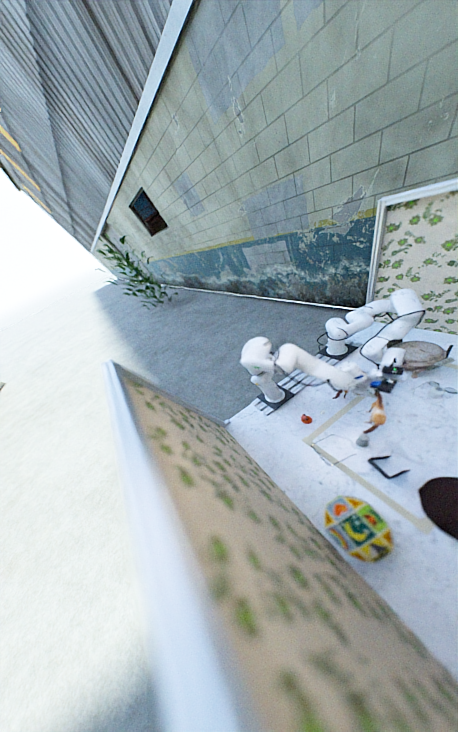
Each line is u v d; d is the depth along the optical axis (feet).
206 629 0.506
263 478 2.599
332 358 4.190
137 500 0.774
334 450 2.896
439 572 1.833
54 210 38.923
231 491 1.527
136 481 0.844
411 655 1.304
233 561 0.889
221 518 1.115
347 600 1.334
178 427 1.946
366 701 0.748
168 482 1.054
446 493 1.962
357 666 0.872
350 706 0.684
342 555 2.126
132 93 7.302
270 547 1.220
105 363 1.969
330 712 0.619
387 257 3.257
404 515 2.173
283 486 2.798
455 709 1.124
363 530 1.824
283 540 1.432
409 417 2.853
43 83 10.261
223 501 1.301
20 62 10.108
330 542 2.229
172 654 0.461
